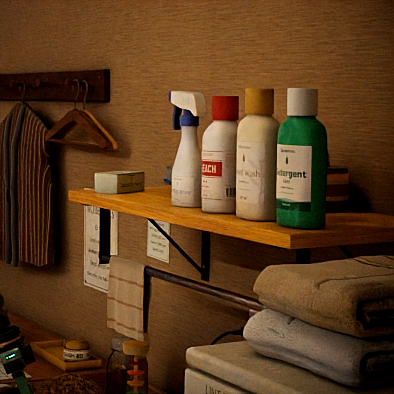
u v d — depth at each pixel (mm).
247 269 2154
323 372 1209
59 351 2801
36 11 3146
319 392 1156
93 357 2676
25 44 3231
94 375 2605
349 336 1188
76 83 2738
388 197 1759
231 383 1299
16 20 3296
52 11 3037
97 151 2785
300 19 1972
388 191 1759
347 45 1848
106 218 2189
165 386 2477
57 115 3019
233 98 1764
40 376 2566
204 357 1336
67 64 2948
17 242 3083
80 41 2867
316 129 1543
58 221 3029
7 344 1987
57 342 2852
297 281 1252
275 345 1288
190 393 1363
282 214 1585
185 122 1867
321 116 1922
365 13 1801
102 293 2776
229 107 1762
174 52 2406
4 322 2001
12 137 3095
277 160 1599
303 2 1962
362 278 1217
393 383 1187
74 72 2862
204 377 1334
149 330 2544
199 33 2305
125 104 2633
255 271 2128
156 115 2490
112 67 2694
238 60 2168
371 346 1162
